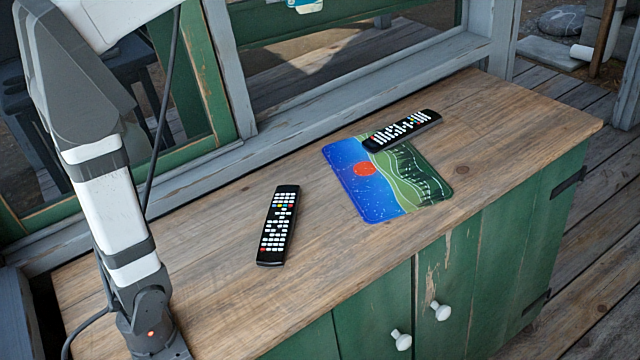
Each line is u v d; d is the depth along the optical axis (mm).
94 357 667
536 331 1406
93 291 764
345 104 1041
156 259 579
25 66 452
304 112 1035
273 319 683
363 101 1044
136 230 551
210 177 902
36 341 661
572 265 1575
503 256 1011
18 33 440
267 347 661
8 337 655
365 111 1057
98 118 446
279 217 818
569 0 3323
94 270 800
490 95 1085
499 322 1197
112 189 509
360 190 876
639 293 1461
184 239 834
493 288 1064
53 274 804
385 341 880
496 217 902
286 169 957
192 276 765
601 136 2091
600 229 1680
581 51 2522
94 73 425
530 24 3081
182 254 806
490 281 1035
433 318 954
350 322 775
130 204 531
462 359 1168
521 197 925
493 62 1279
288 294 714
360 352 844
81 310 736
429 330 971
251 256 784
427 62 1151
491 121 1004
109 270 569
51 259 793
